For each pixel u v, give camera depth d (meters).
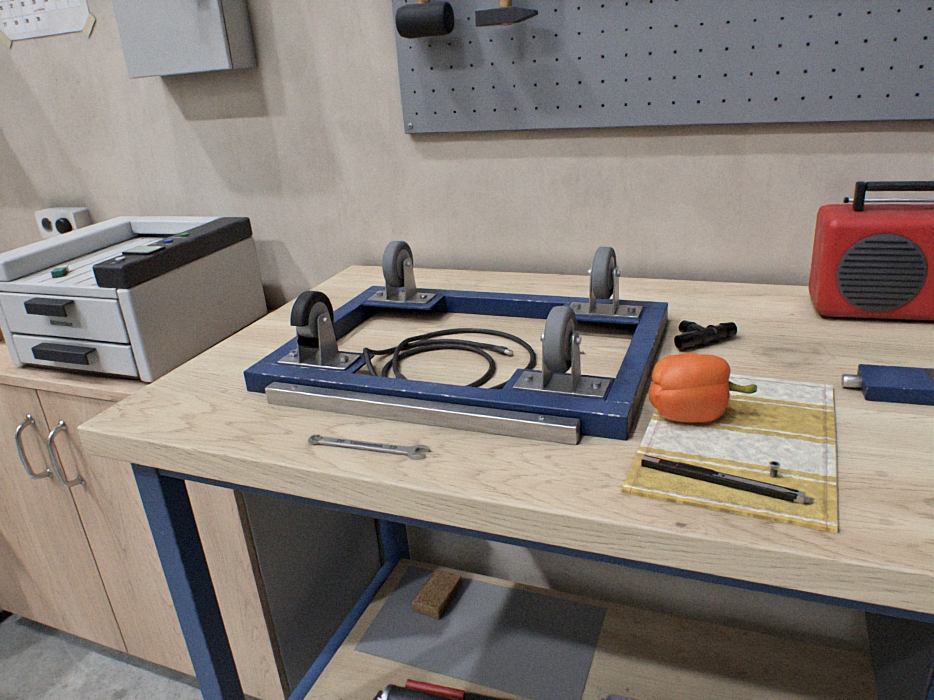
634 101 1.138
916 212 0.948
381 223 1.424
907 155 1.038
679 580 1.487
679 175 1.173
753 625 1.460
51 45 1.567
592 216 1.256
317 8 1.298
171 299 1.283
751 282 1.196
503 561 1.652
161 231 1.522
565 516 0.641
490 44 1.189
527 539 0.669
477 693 1.246
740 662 1.283
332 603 1.587
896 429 0.725
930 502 0.611
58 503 1.477
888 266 0.944
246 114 1.444
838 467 0.672
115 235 1.512
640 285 1.207
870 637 0.887
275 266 1.568
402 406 0.815
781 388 0.819
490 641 1.377
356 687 1.300
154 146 1.567
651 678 1.268
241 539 1.285
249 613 1.367
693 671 1.274
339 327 1.080
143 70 1.393
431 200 1.362
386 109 1.324
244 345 1.088
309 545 1.480
